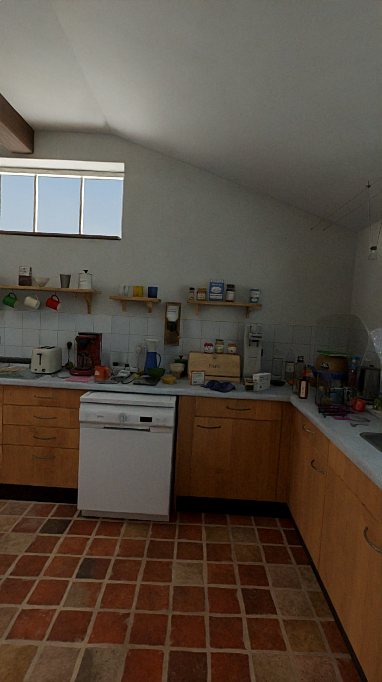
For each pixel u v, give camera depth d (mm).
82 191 3071
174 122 2273
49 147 2856
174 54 1653
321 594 1782
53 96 2373
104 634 1498
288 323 2899
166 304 2805
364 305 2645
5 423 2400
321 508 1738
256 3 1237
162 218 2869
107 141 2840
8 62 2064
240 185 2835
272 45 1385
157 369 2738
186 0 1338
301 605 1706
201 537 2187
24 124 2694
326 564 1637
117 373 2774
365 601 1266
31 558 1924
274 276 2876
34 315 2943
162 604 1669
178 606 1662
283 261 2865
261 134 2015
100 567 1886
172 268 2895
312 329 2887
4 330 2960
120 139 2837
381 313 2391
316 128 1772
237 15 1314
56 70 2111
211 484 2389
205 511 2454
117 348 2942
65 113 2572
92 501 2224
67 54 1973
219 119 2035
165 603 1676
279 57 1429
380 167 1879
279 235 2852
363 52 1259
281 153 2129
